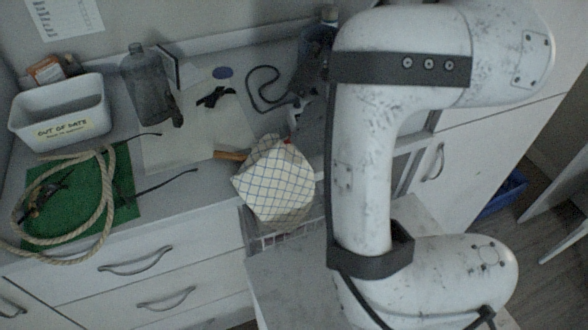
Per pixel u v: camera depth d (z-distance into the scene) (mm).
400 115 230
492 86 230
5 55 757
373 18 221
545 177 1822
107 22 806
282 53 964
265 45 993
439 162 874
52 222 585
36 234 567
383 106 220
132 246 638
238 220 711
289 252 588
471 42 217
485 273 274
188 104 807
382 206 241
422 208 651
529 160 1907
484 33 217
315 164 688
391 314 265
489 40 217
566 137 1671
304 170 655
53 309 699
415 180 895
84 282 665
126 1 789
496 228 1603
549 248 1527
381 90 217
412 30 213
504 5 226
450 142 819
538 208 1549
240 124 762
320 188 1578
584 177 1517
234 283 933
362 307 248
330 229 257
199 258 764
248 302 1081
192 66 909
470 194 1148
